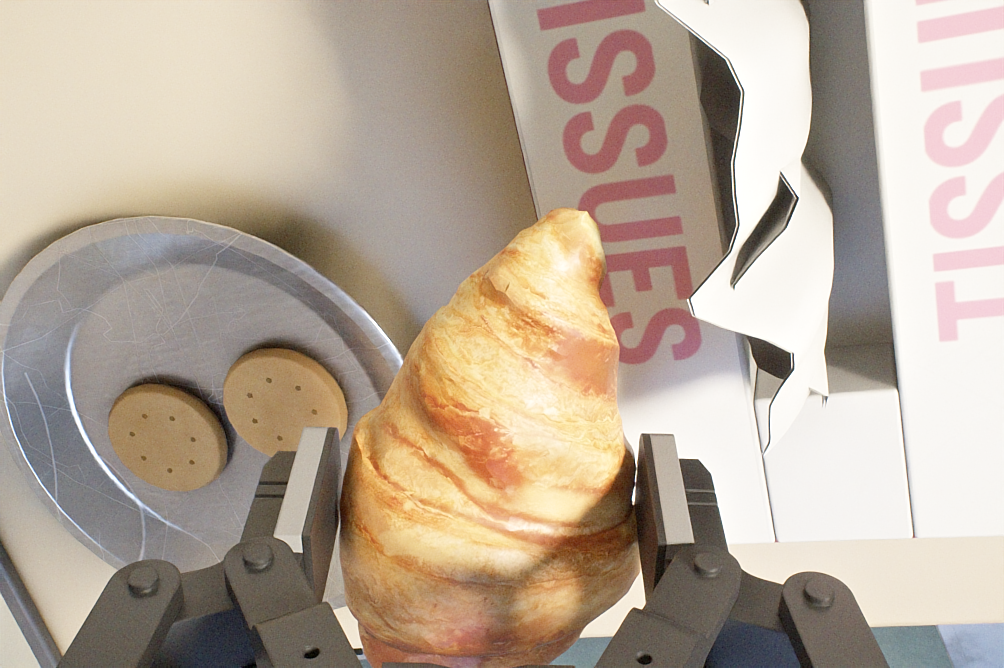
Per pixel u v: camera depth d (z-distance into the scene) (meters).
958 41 0.233
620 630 0.191
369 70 0.328
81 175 0.366
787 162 0.223
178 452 0.397
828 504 0.290
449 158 0.335
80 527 0.415
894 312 0.263
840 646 0.196
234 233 0.344
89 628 0.197
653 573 0.224
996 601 0.363
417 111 0.331
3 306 0.376
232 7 0.329
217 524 0.416
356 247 0.356
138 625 0.198
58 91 0.354
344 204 0.350
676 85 0.250
